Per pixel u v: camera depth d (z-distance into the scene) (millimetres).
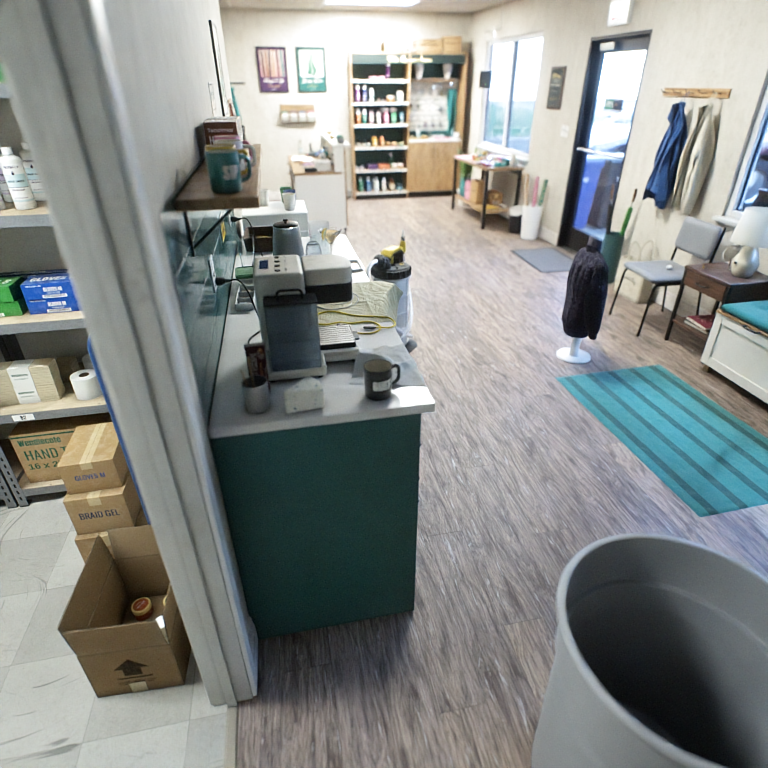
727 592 1256
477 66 7821
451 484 2501
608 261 4866
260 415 1400
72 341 2492
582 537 2209
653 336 3946
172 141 1300
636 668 1512
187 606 1368
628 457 2678
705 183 3911
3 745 1520
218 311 1814
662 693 1497
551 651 1768
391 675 1697
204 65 2210
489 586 1996
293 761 1483
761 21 3341
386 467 1533
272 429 1383
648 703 1547
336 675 1698
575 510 2348
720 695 1333
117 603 1830
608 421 2952
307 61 7665
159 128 1162
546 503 2387
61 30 737
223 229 2219
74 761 1484
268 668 1718
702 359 3445
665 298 4433
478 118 7993
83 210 845
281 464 1447
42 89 765
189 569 1288
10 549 2159
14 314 2026
